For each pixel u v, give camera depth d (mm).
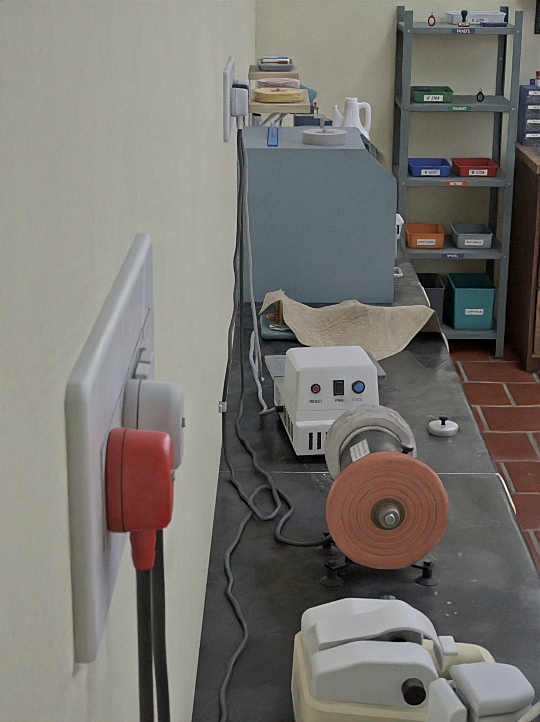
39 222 485
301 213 2997
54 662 526
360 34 5417
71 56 558
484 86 5474
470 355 5460
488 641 1590
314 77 5465
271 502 1975
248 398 2418
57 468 529
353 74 5461
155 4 943
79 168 583
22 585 457
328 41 5425
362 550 1653
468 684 927
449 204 5612
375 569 1768
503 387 5080
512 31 5064
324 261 3028
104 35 665
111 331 630
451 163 5563
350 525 1643
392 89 5478
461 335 5402
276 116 5510
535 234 5093
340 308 2986
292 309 2845
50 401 511
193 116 1386
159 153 983
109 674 704
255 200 2989
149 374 763
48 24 502
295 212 2996
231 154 2587
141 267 763
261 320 2852
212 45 1788
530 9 5388
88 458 556
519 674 939
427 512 1642
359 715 1270
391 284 3042
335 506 1634
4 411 424
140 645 637
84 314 601
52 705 522
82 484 557
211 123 1774
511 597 1697
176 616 1192
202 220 1571
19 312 448
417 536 1650
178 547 1211
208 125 1696
